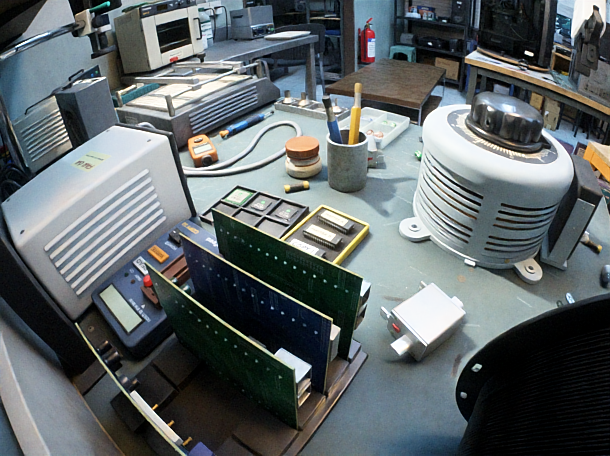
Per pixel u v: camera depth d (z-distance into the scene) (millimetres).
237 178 472
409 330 241
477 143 278
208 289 239
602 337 79
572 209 261
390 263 333
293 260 215
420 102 1648
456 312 247
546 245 326
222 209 412
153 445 191
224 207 415
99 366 242
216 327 176
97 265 284
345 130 422
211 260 211
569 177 245
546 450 66
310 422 211
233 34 1482
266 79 660
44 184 272
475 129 291
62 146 626
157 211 340
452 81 3228
